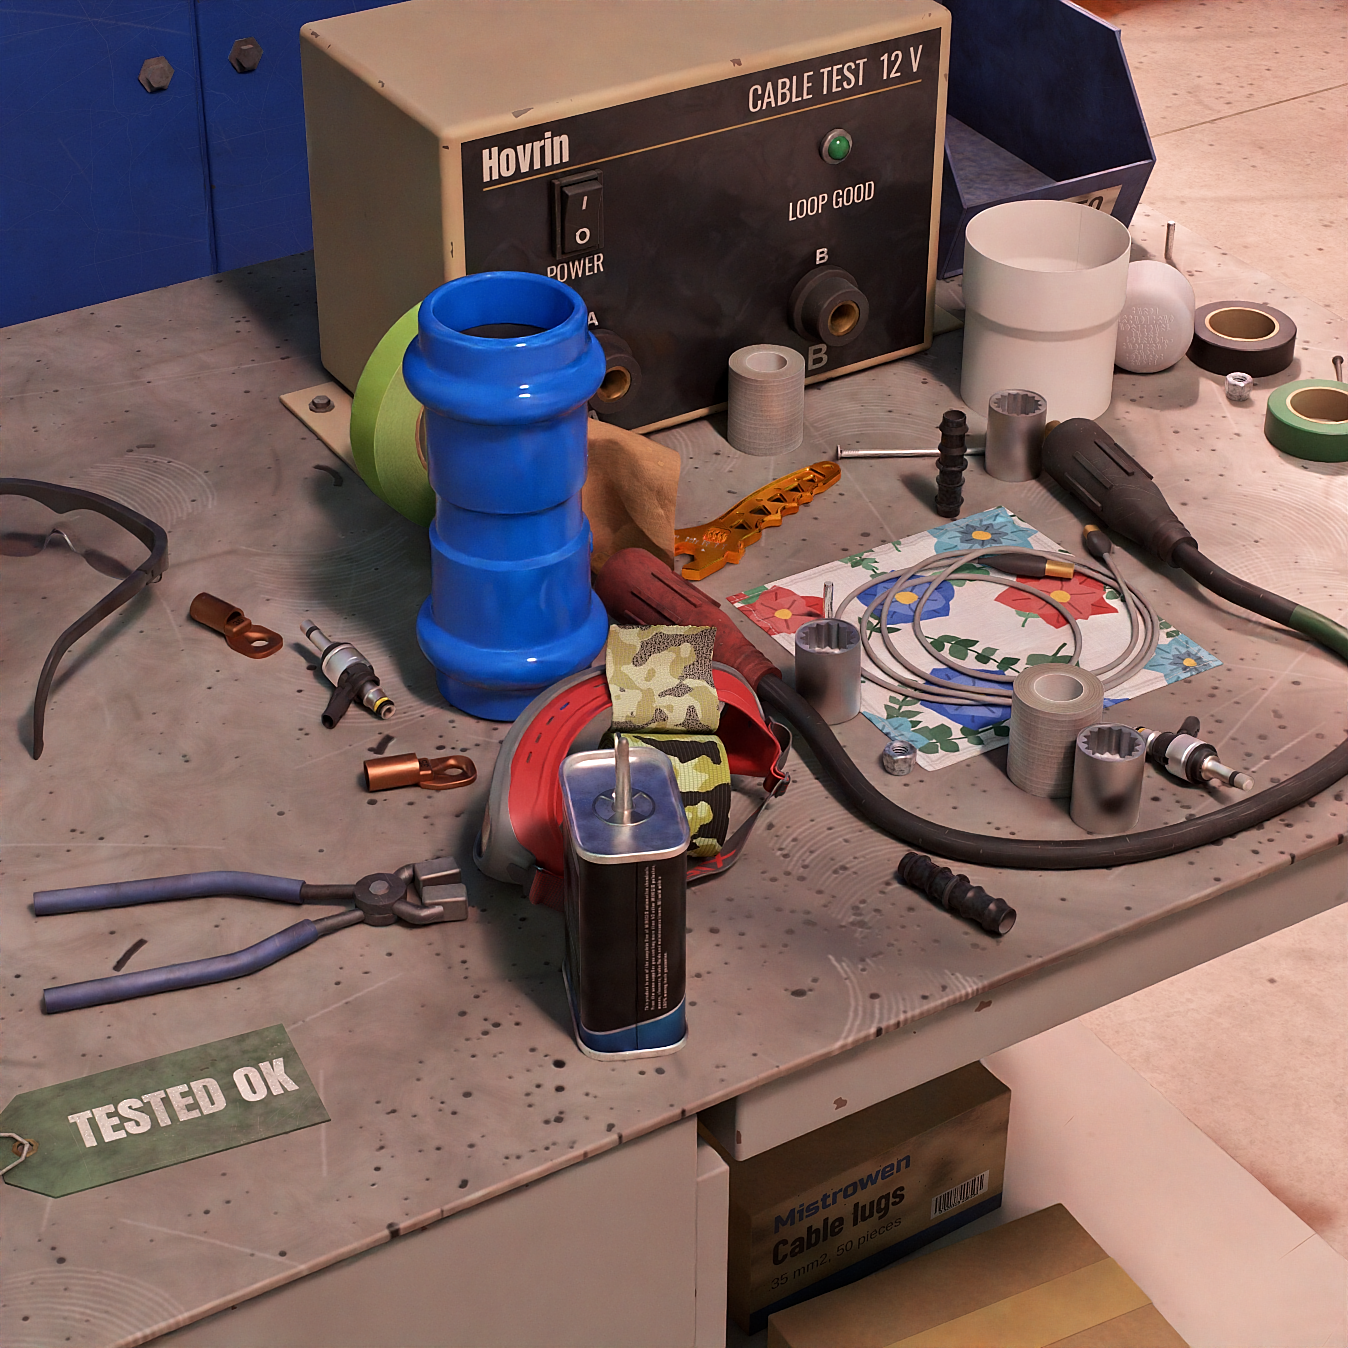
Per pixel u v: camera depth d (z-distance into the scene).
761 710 1.397
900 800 1.417
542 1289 1.256
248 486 1.656
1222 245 3.915
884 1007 1.293
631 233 1.620
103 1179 1.202
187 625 1.540
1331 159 4.139
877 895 1.357
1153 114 4.263
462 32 1.633
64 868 1.371
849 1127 2.038
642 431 1.693
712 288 1.669
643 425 1.690
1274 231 3.951
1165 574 1.584
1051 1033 2.287
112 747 1.450
